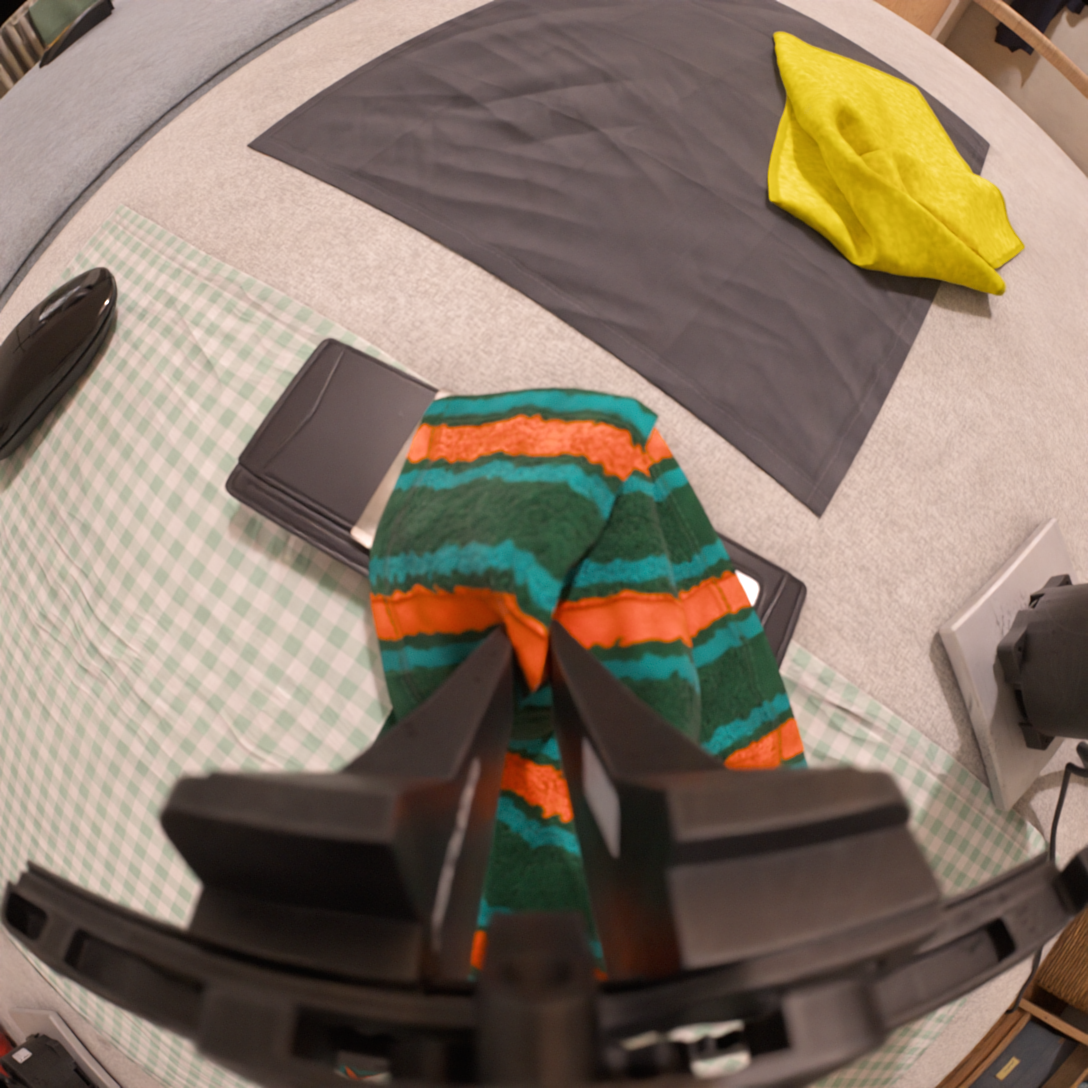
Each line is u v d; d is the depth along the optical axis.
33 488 0.167
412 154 0.196
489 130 0.200
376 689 0.165
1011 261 0.211
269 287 0.182
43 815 0.147
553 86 0.206
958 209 0.198
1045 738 0.151
